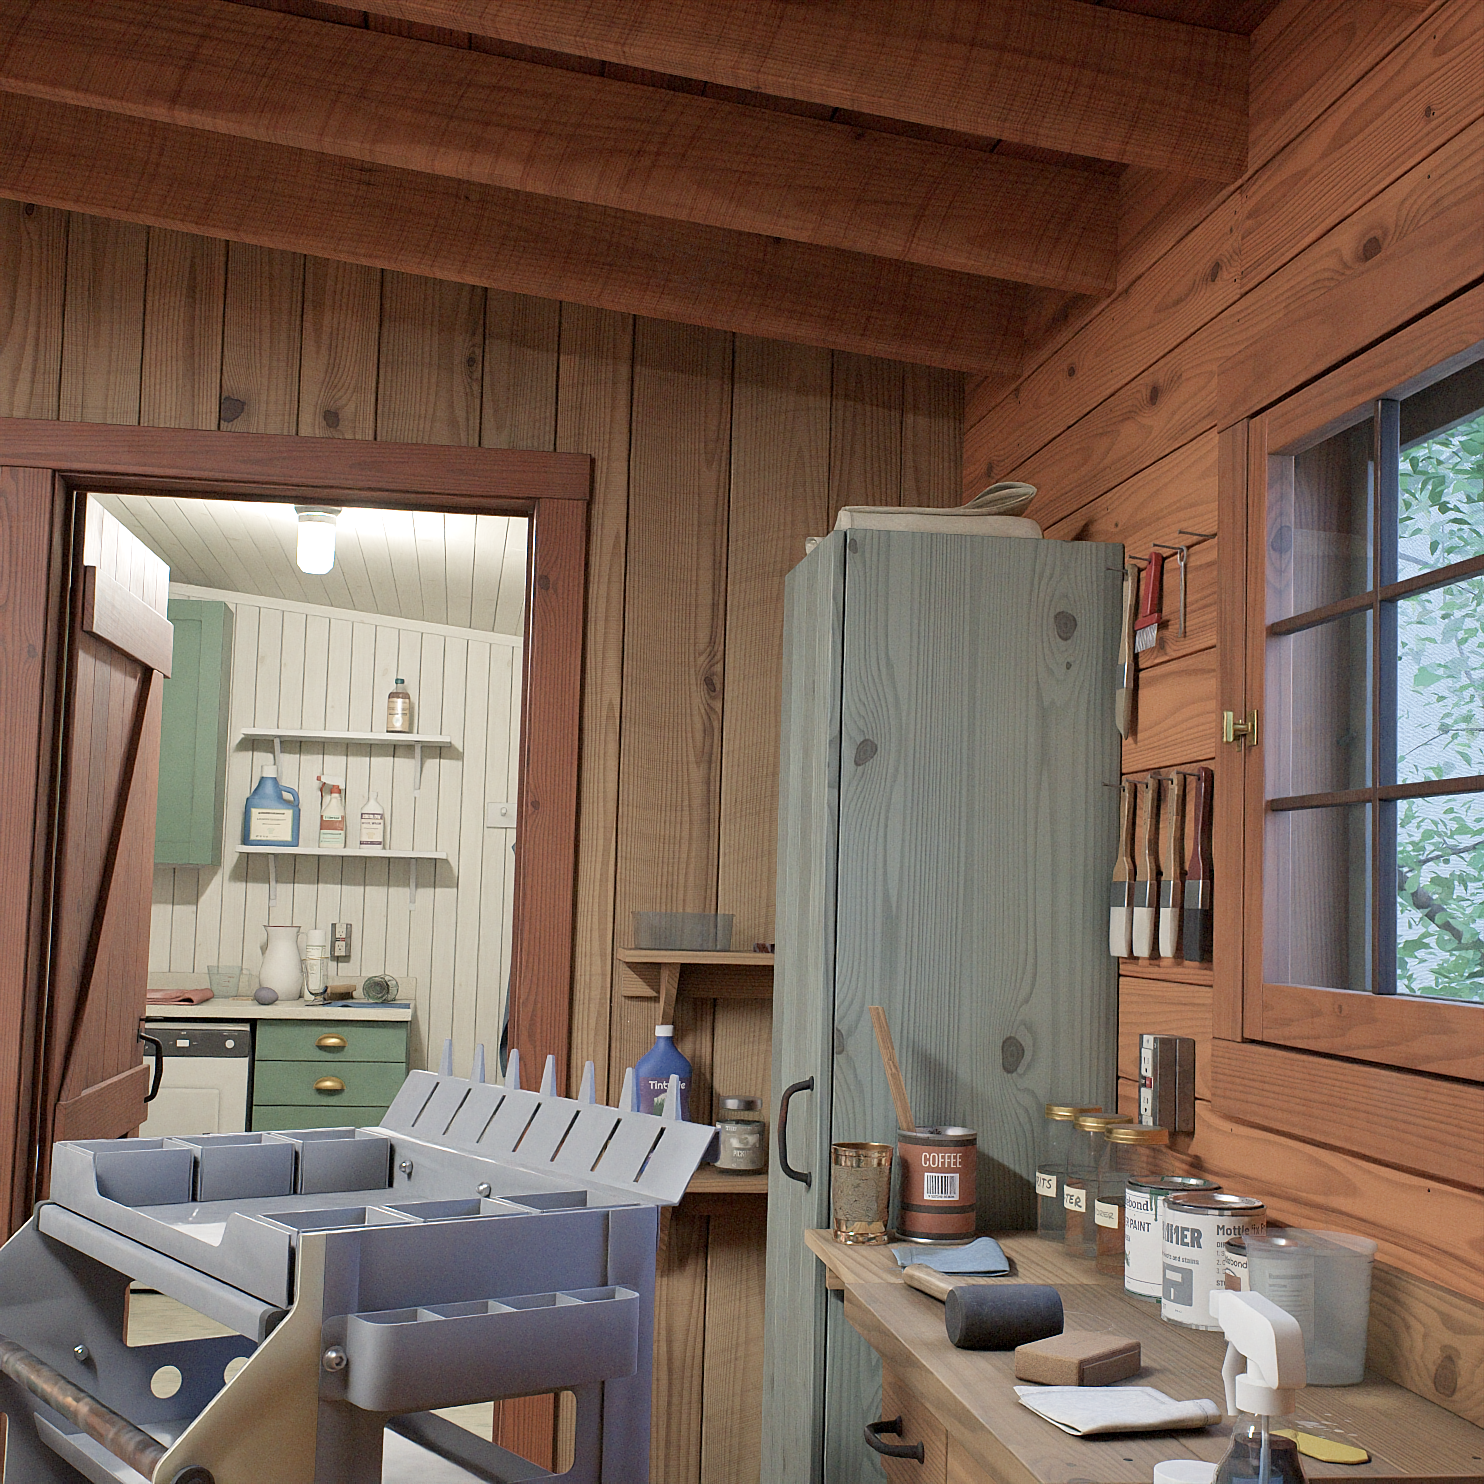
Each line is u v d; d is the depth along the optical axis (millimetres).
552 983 3448
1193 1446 1591
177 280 3462
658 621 3541
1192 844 2435
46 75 2616
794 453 3600
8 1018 3314
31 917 3348
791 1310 2748
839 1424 2582
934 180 2784
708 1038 3499
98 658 3675
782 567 3581
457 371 3521
